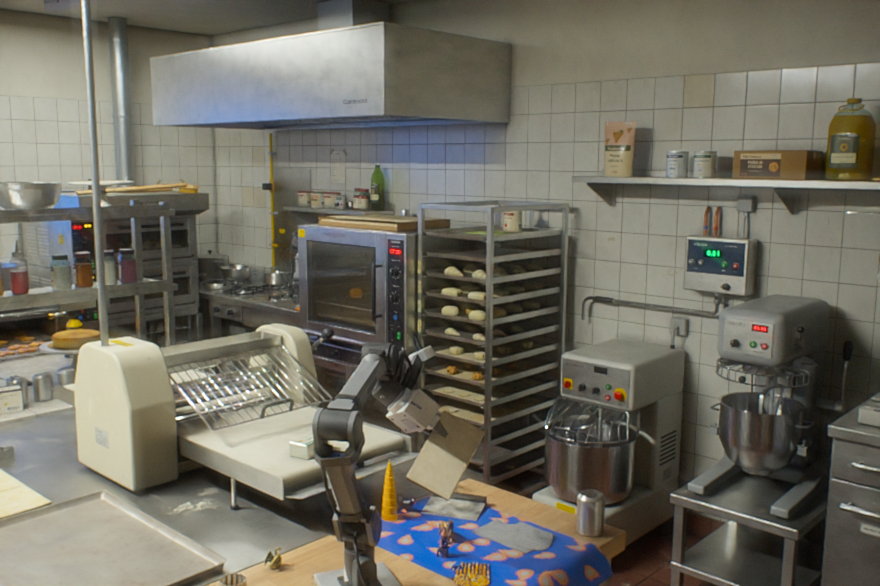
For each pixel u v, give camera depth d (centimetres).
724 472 355.1
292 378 272.4
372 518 171.9
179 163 639.3
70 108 574.7
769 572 342.8
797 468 352.6
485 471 406.2
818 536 372.5
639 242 416.6
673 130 397.9
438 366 435.5
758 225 375.3
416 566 190.1
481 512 219.4
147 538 202.9
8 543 199.8
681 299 404.6
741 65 373.0
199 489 233.8
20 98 550.4
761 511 329.3
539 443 440.1
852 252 349.9
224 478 242.0
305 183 587.3
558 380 445.5
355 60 401.9
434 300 435.6
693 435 408.0
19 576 184.0
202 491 232.4
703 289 384.9
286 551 197.1
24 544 199.3
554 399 446.0
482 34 469.0
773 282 373.6
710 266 381.3
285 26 585.1
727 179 353.9
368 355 180.4
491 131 471.8
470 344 449.0
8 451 256.3
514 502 226.3
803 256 363.6
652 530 418.6
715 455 401.4
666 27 394.9
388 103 394.3
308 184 585.2
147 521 211.2
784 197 354.4
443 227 457.6
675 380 397.7
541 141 449.6
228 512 218.6
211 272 632.7
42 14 555.0
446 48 419.0
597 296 428.9
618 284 427.2
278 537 204.3
